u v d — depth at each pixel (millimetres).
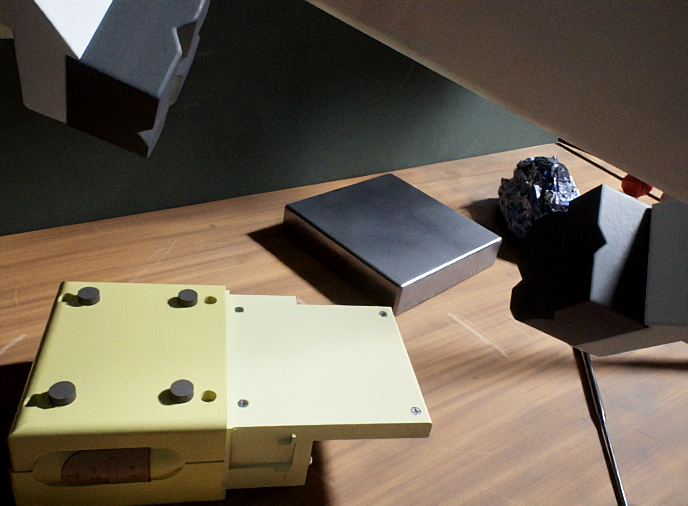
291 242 395
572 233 89
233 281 352
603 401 322
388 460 268
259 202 430
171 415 214
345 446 270
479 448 282
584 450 293
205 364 236
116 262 349
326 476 256
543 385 324
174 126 379
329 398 238
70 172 357
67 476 211
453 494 260
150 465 216
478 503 258
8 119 325
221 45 369
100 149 360
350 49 424
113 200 382
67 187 361
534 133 599
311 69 414
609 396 326
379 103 465
